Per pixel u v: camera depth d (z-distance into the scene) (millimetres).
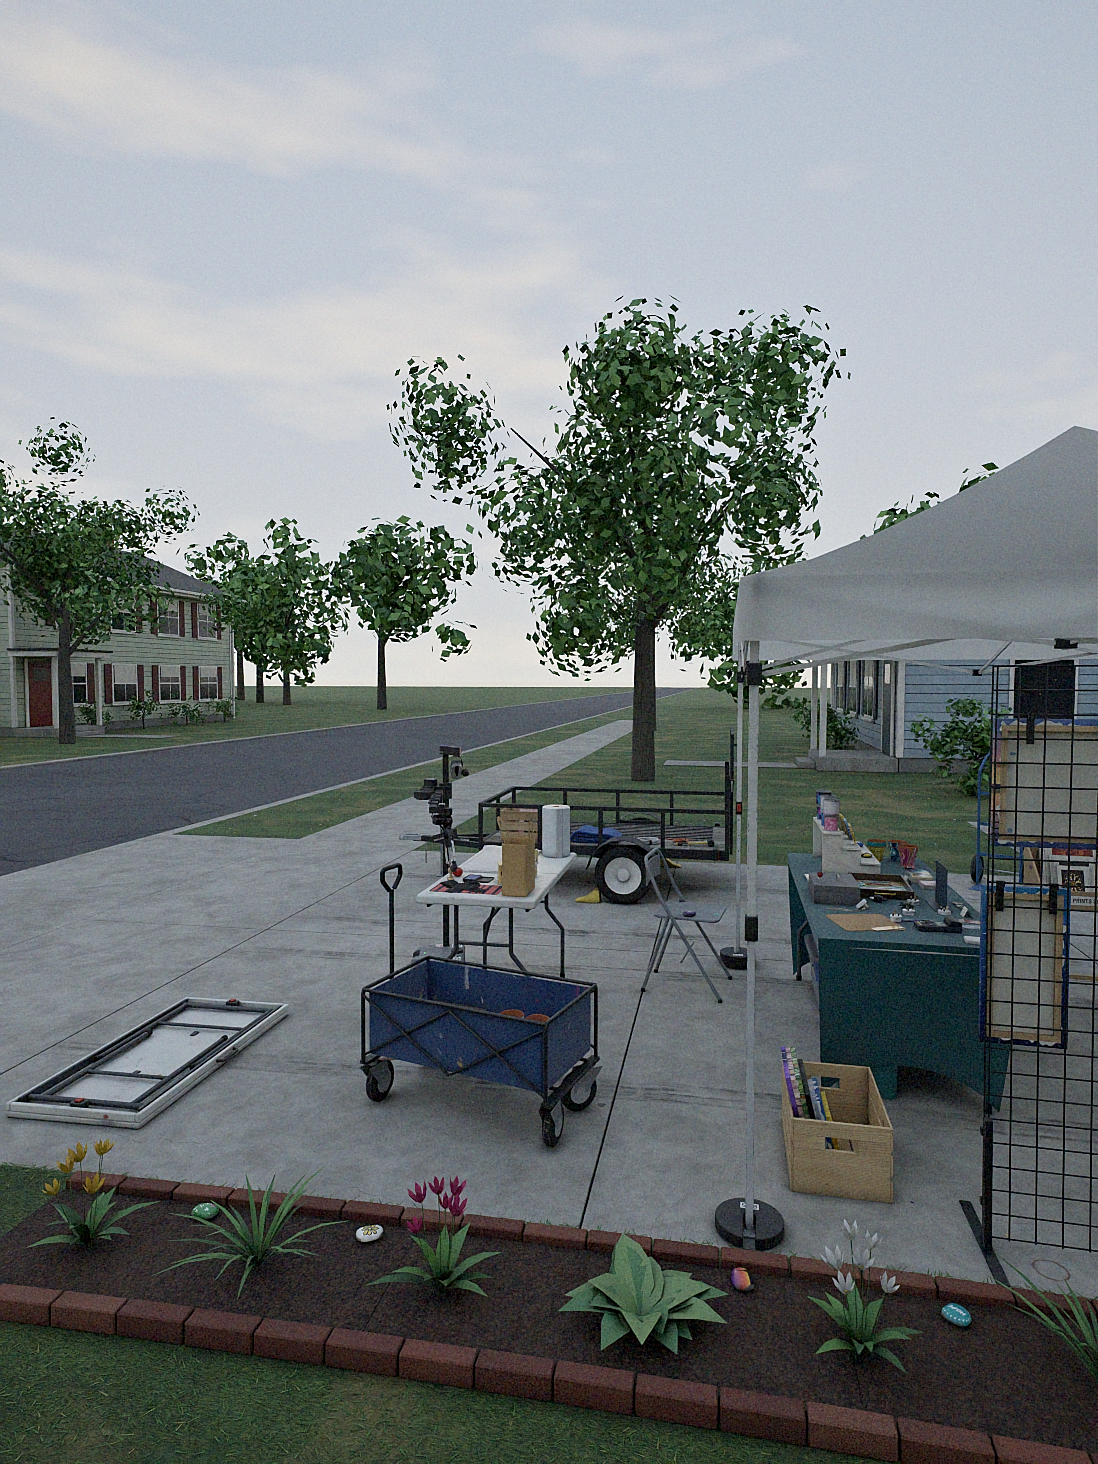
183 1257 2744
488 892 4420
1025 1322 2487
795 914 5422
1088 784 2765
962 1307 2501
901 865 5102
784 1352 2363
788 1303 2542
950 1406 2203
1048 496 3359
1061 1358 2363
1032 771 2794
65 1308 2502
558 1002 3823
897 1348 2383
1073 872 4977
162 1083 3856
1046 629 2619
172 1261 2726
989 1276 2502
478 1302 2539
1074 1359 2361
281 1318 2483
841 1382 2268
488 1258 2727
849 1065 3565
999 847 9592
